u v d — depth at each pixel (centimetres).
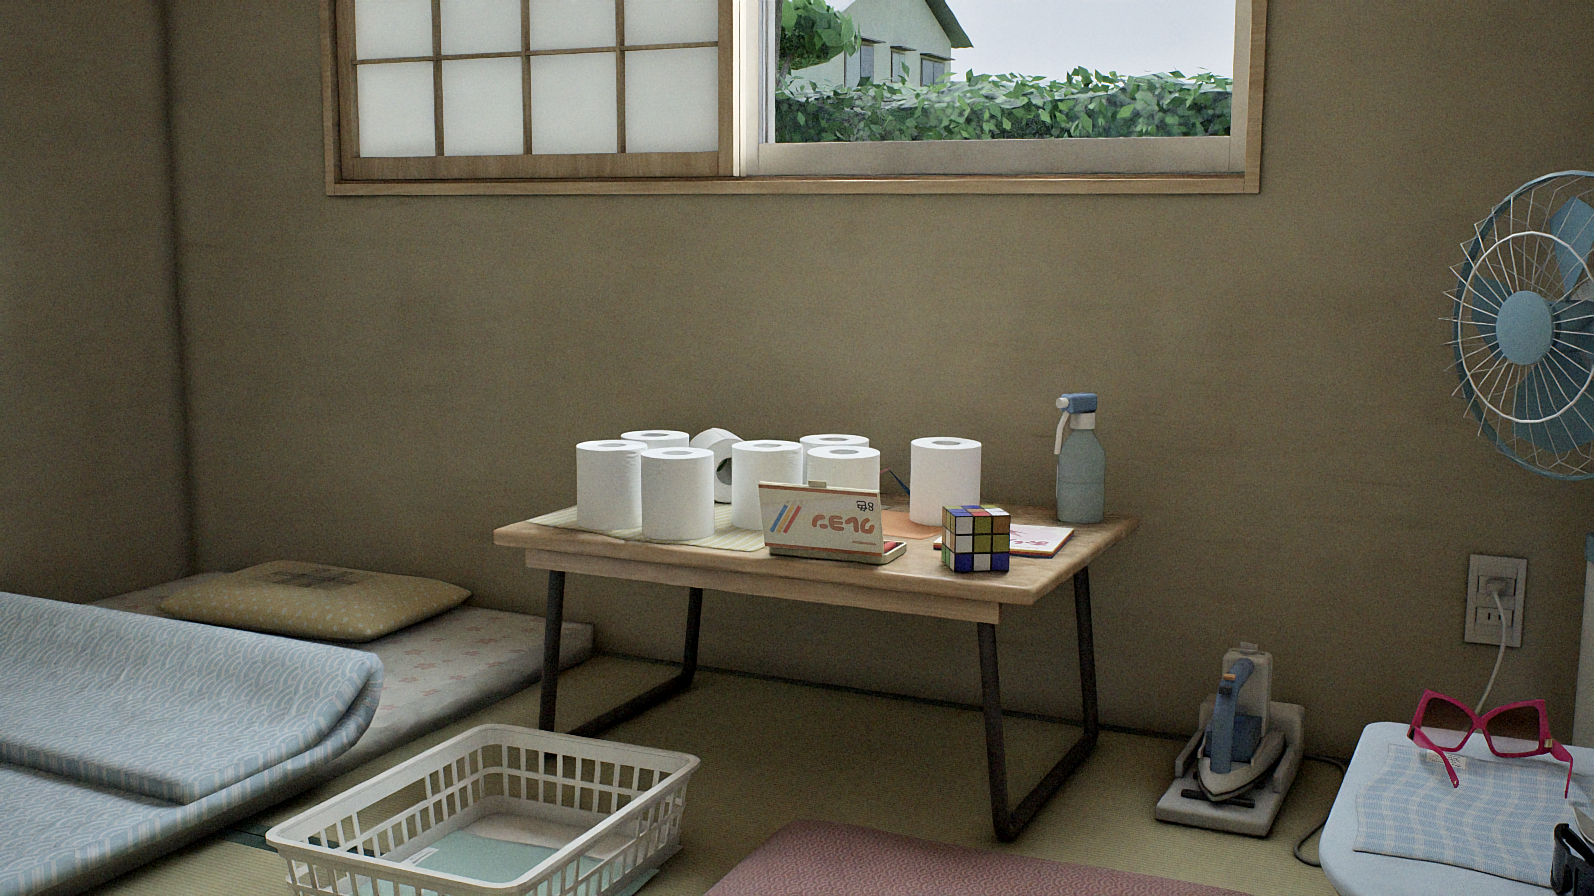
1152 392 240.5
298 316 313.5
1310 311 228.7
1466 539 223.5
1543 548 219.1
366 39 300.6
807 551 207.4
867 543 202.3
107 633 240.6
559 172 283.1
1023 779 226.2
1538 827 151.3
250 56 310.1
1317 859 198.2
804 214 262.1
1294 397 231.3
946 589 195.8
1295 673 236.6
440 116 294.4
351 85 301.5
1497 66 213.6
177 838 200.1
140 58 314.1
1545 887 137.9
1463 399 221.2
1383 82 220.2
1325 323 228.0
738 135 268.4
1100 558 247.6
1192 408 238.1
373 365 306.7
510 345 291.8
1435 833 149.8
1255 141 228.1
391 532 310.3
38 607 250.2
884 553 208.5
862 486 218.8
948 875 177.7
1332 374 228.5
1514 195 192.9
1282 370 231.6
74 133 301.4
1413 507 226.0
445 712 248.5
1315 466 231.3
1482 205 216.8
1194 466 239.2
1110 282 241.1
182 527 332.4
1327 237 226.3
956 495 226.9
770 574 206.6
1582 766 168.2
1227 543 238.5
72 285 303.5
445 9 291.7
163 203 322.0
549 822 208.7
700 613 268.9
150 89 316.9
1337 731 235.0
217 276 321.7
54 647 241.3
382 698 243.0
